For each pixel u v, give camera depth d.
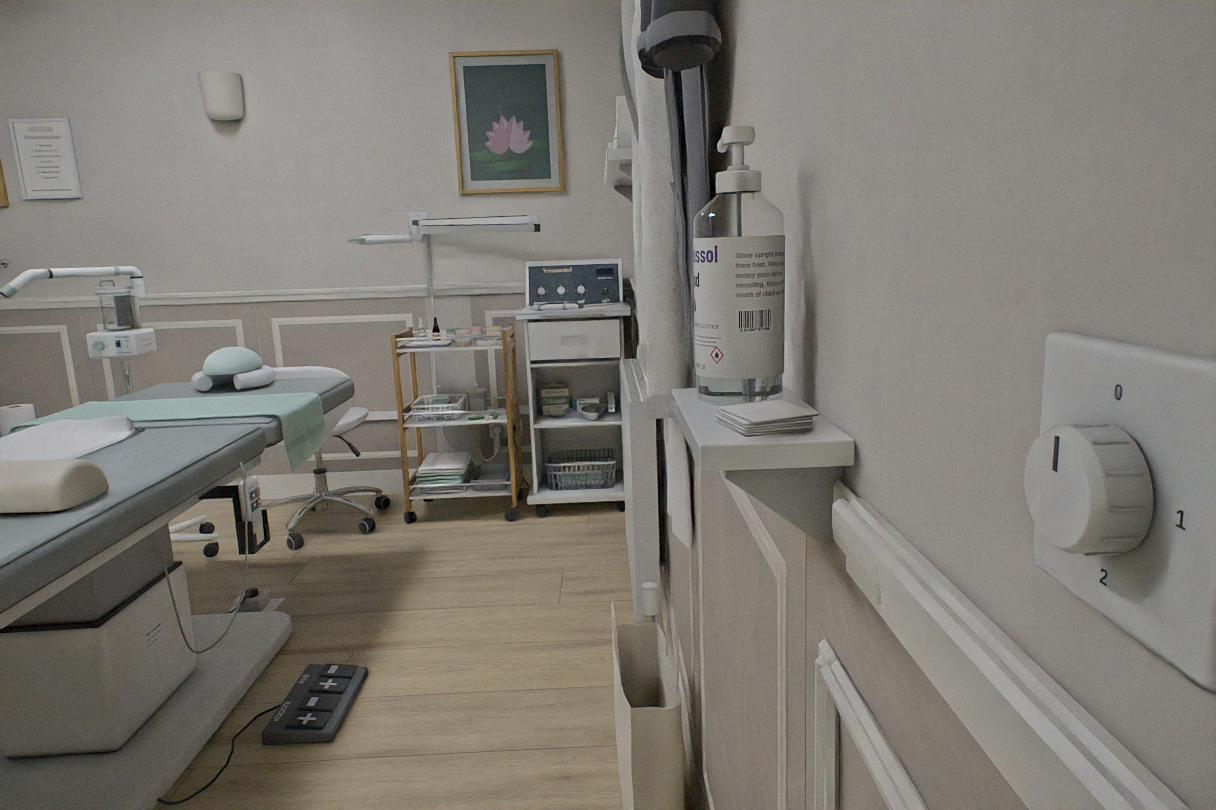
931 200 0.382
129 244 3.560
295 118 3.473
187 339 3.639
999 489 0.327
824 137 0.554
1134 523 0.223
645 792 1.425
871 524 0.448
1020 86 0.300
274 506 3.317
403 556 3.008
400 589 2.717
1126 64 0.242
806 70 0.594
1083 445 0.228
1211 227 0.211
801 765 0.682
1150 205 0.233
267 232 3.561
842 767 0.558
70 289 3.592
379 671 2.197
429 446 3.754
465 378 3.701
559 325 3.214
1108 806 0.229
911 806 0.409
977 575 0.349
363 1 3.391
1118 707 0.258
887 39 0.432
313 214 3.550
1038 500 0.249
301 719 1.913
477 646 2.310
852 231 0.500
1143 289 0.237
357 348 3.661
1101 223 0.256
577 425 3.313
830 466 0.509
